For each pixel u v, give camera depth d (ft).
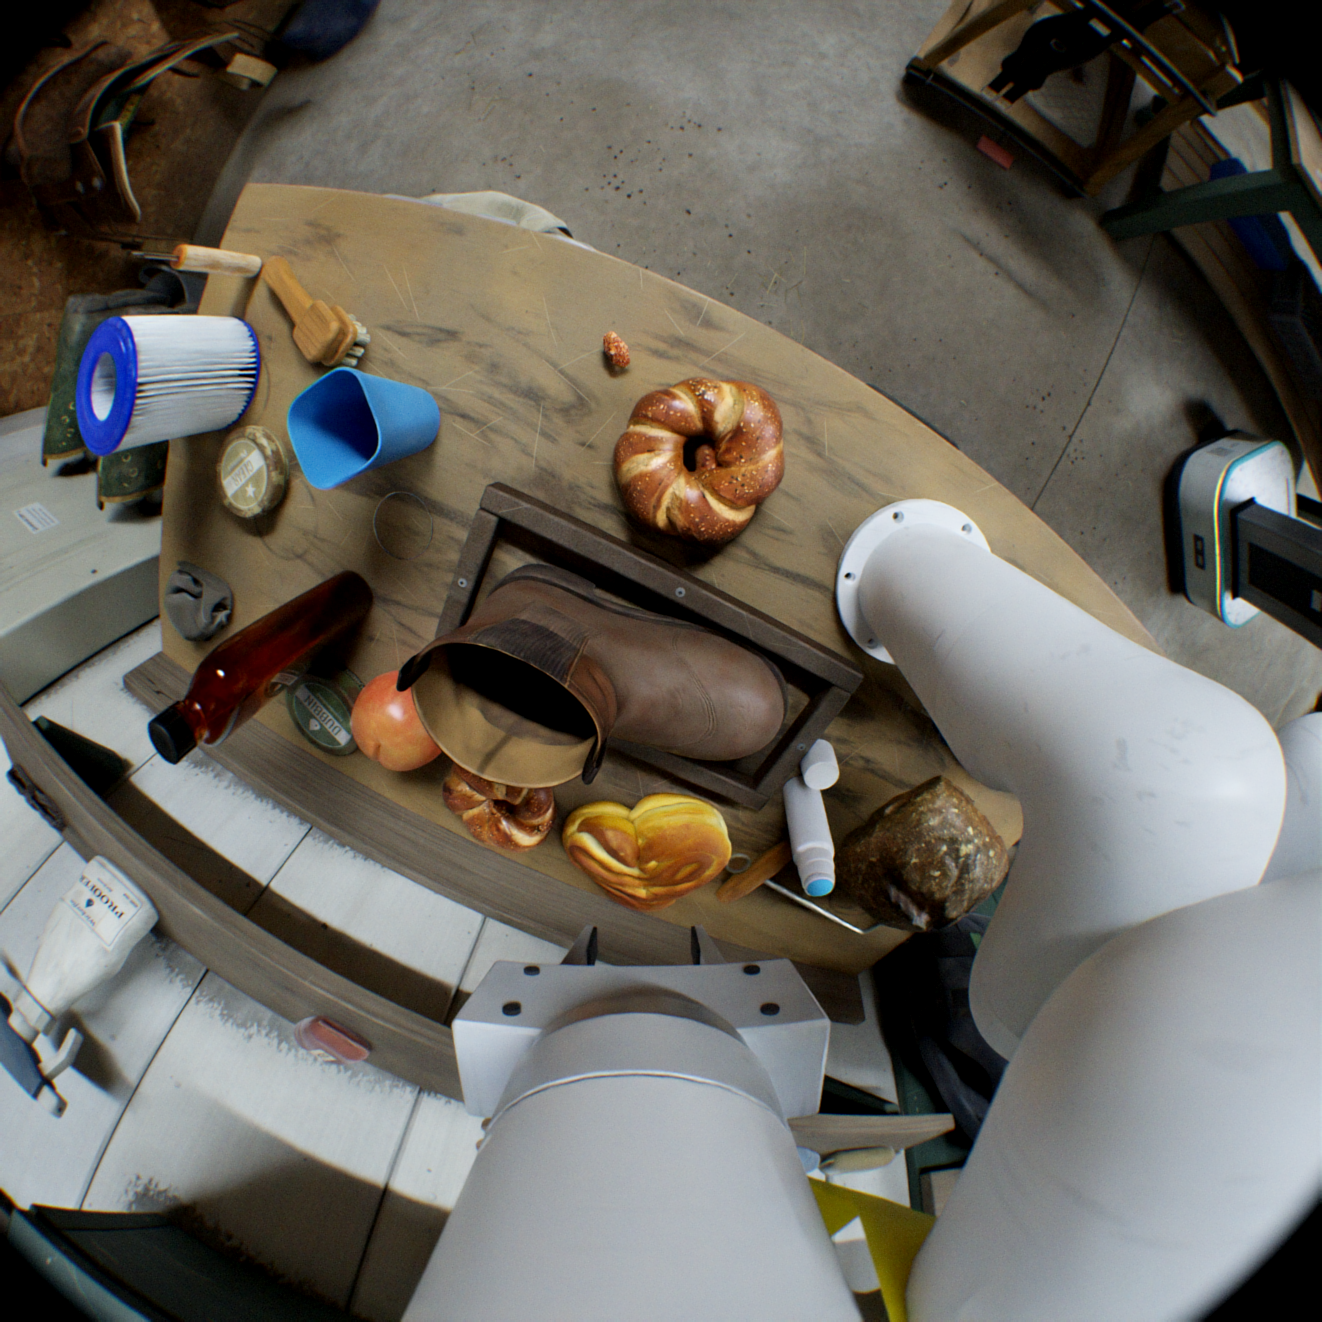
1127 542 3.461
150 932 0.870
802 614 1.238
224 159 2.382
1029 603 0.619
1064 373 2.971
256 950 0.749
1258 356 1.740
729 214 2.867
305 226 0.873
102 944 0.588
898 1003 1.835
